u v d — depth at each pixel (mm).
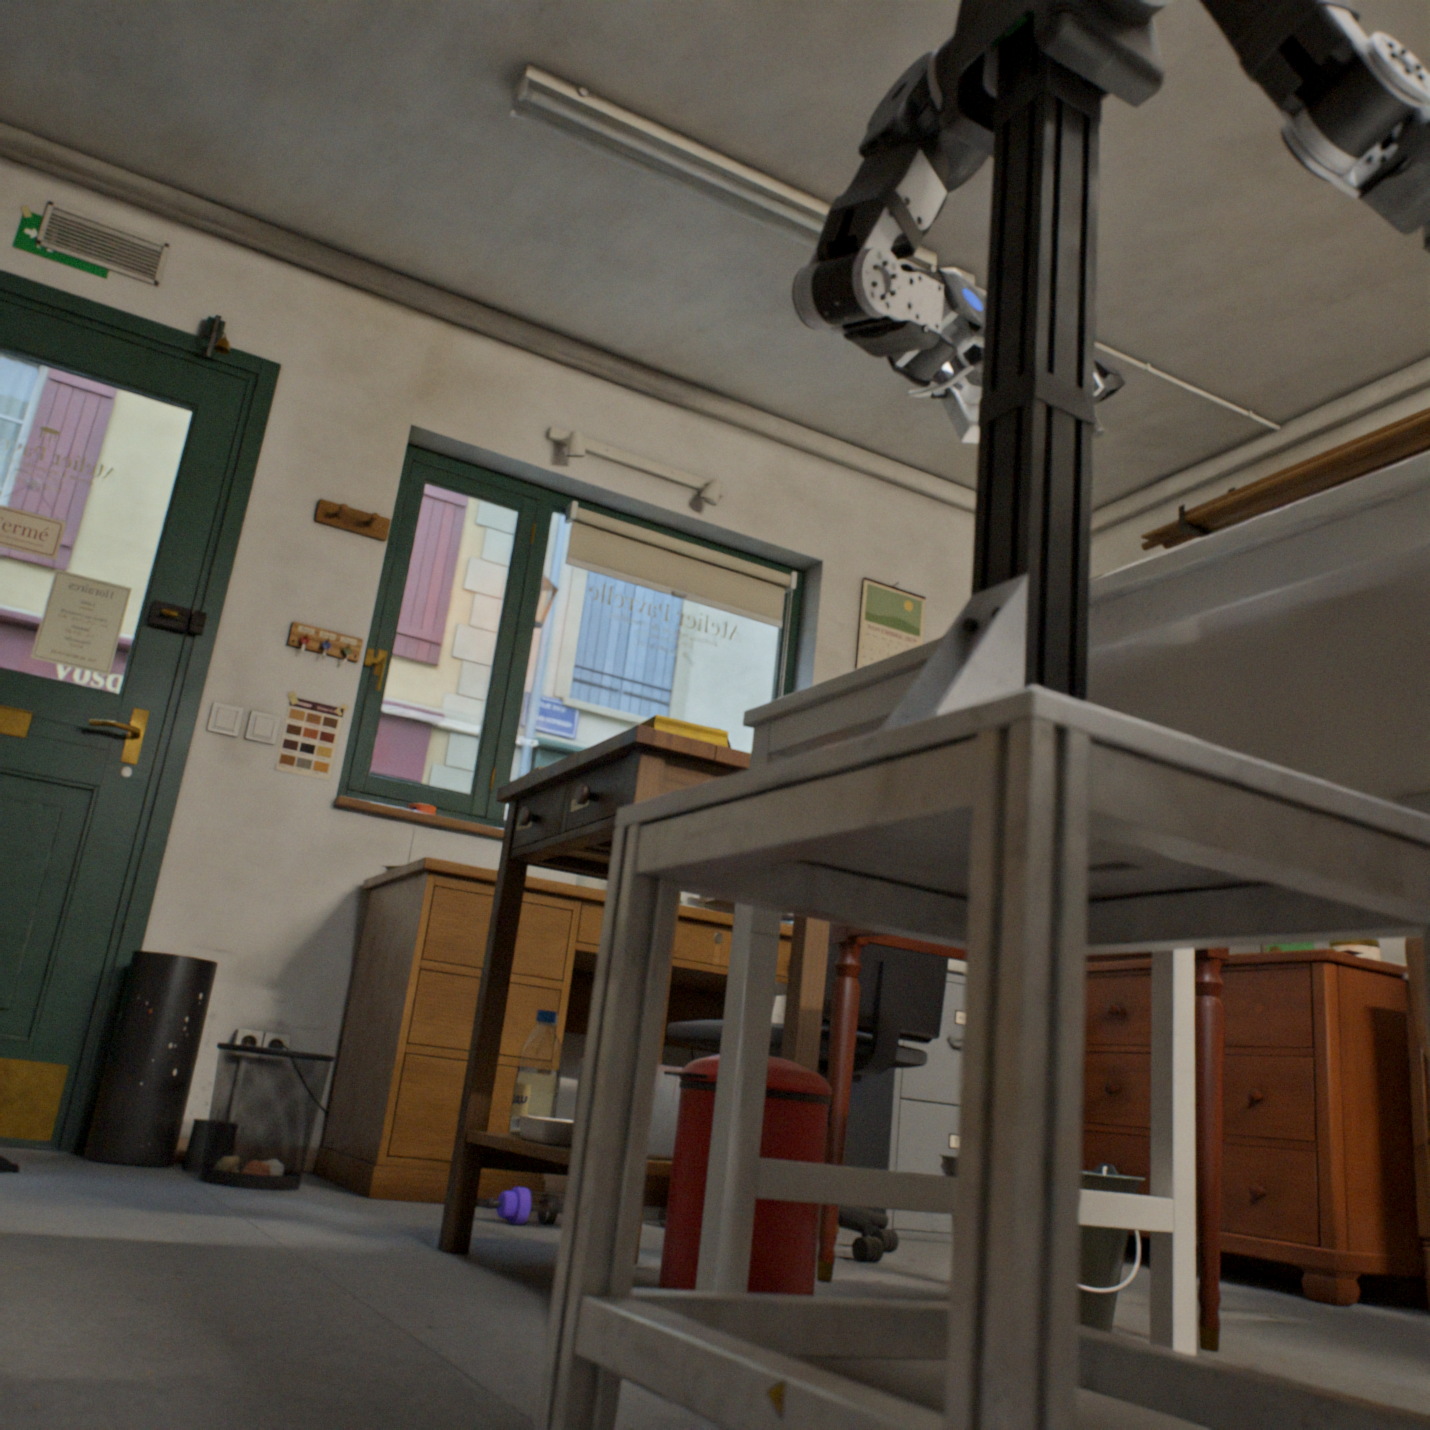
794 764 810
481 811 4008
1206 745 697
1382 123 918
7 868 3270
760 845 824
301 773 3652
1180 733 1442
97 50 3326
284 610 3734
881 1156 3592
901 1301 1032
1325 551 941
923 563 4898
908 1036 3038
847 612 4679
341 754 3718
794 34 3031
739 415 4595
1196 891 981
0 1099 3148
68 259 3668
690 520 4486
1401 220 957
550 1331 896
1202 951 2201
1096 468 4785
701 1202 1618
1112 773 659
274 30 3195
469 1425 1076
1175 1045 1776
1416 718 1315
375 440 3980
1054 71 1073
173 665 3560
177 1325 1336
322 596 3795
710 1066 1679
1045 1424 555
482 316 4201
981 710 670
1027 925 606
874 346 1232
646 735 1924
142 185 3772
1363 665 1197
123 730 3464
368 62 3262
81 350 3633
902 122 1202
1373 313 3766
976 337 1244
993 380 1034
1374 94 906
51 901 3306
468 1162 2196
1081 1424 1364
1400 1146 3210
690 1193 1633
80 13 3212
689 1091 1689
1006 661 905
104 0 3164
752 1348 745
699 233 3754
